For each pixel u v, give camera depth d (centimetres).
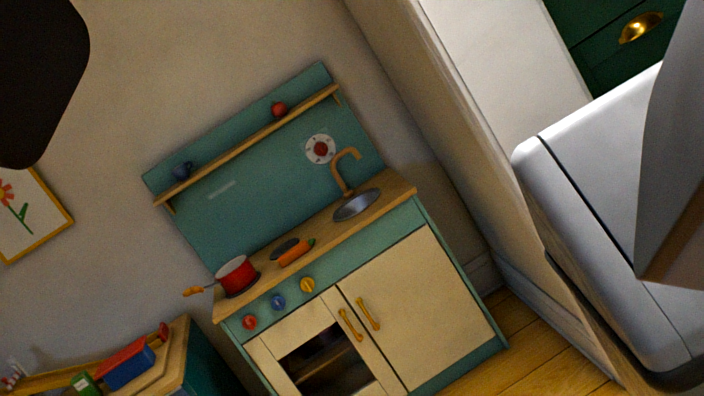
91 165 202.0
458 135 170.0
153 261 210.1
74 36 8.9
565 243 77.7
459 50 135.3
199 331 211.1
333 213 201.0
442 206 221.4
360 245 183.7
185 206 204.0
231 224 207.2
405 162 216.8
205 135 201.2
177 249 210.6
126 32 196.7
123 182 204.4
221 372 206.5
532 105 139.7
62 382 191.6
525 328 200.6
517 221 167.4
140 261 209.5
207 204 204.9
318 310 184.9
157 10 196.9
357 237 183.1
